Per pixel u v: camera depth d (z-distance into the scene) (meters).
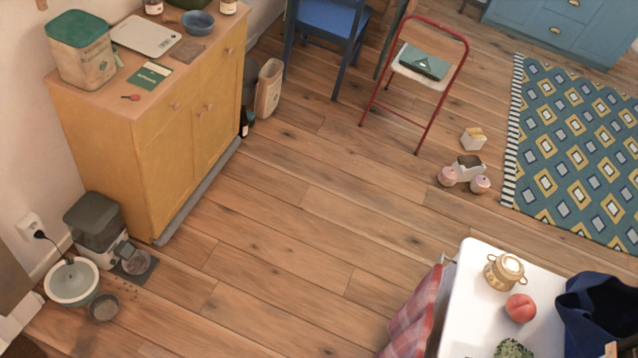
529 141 3.059
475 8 4.109
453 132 2.966
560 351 1.261
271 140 2.600
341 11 2.761
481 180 2.598
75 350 1.722
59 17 1.322
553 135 3.156
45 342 1.717
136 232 2.015
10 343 1.690
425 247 2.352
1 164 1.422
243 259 2.104
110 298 1.858
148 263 1.990
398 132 2.858
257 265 2.099
